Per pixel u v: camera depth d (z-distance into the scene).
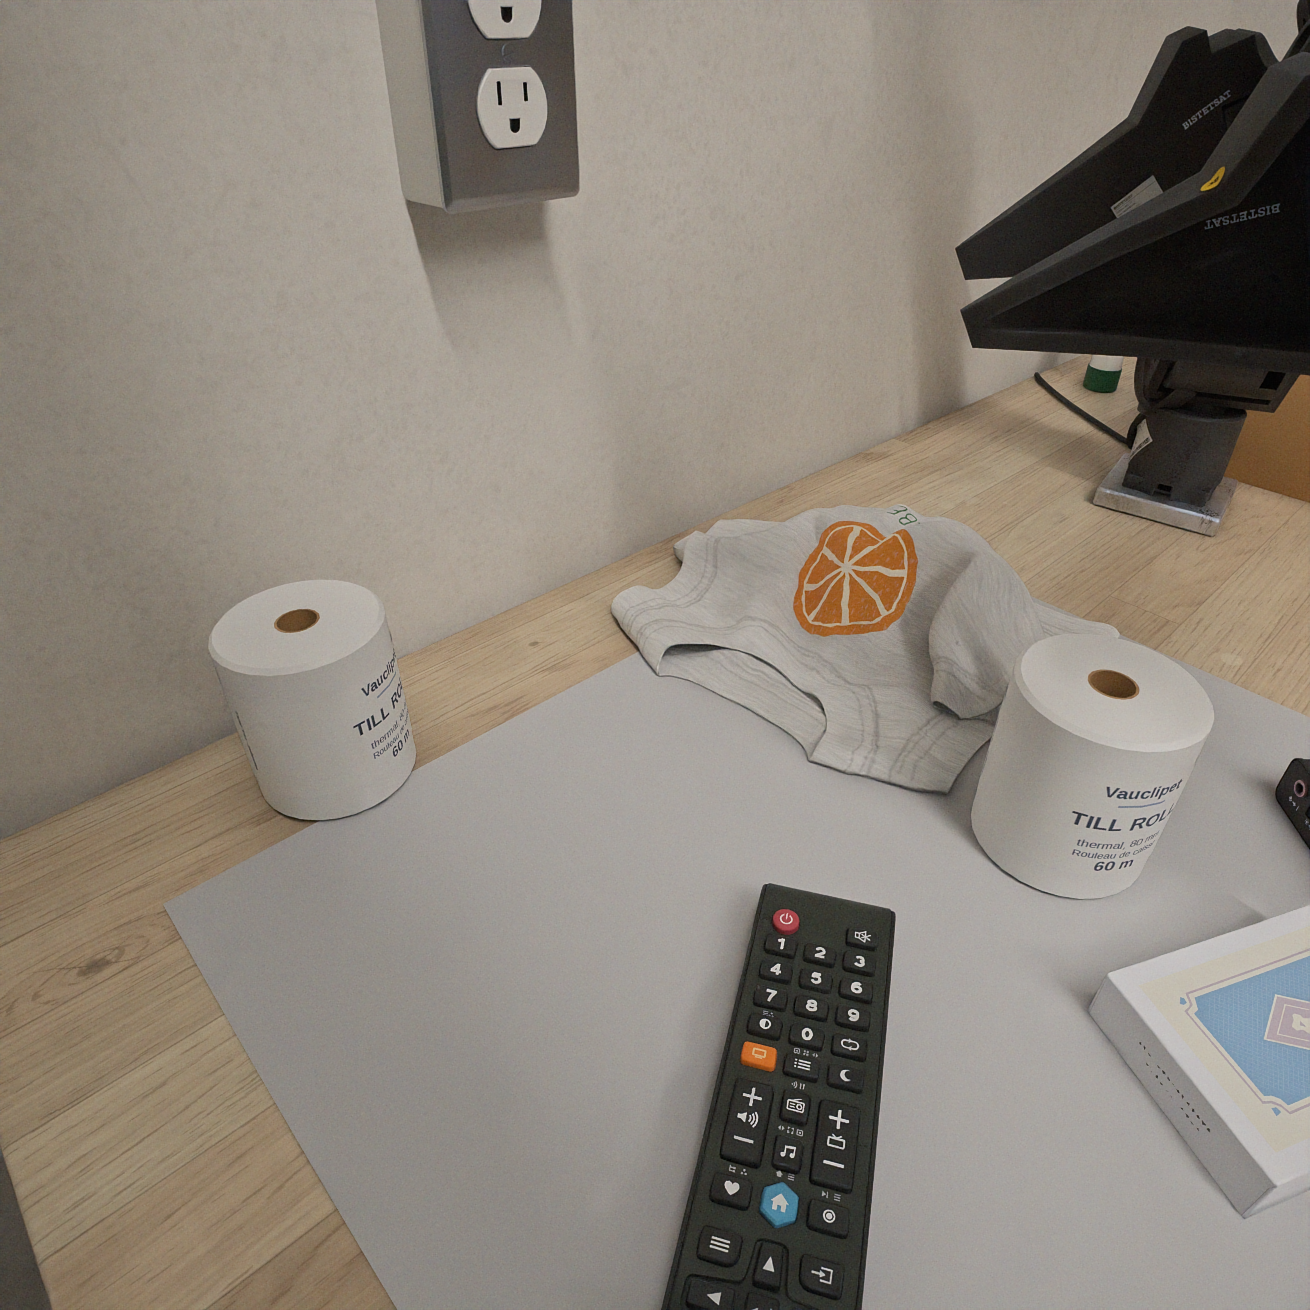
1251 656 0.467
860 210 0.580
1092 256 0.193
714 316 0.532
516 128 0.356
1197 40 0.225
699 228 0.493
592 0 0.391
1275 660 0.464
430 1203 0.250
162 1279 0.233
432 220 0.387
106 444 0.337
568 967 0.314
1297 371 0.184
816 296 0.588
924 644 0.463
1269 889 0.339
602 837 0.364
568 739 0.414
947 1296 0.230
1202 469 0.573
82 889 0.342
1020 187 0.700
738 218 0.510
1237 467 0.643
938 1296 0.230
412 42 0.325
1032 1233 0.242
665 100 0.441
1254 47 0.223
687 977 0.311
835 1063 0.261
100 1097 0.274
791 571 0.492
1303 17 0.205
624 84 0.421
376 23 0.336
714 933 0.326
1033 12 0.612
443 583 0.481
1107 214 0.252
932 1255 0.238
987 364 0.790
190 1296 0.230
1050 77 0.662
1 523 0.324
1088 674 0.321
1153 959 0.289
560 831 0.367
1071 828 0.316
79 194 0.296
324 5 0.321
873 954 0.294
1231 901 0.335
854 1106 0.252
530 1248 0.240
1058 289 0.206
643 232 0.468
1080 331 0.207
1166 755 0.291
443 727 0.422
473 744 0.411
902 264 0.638
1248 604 0.509
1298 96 0.154
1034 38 0.627
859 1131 0.246
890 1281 0.233
